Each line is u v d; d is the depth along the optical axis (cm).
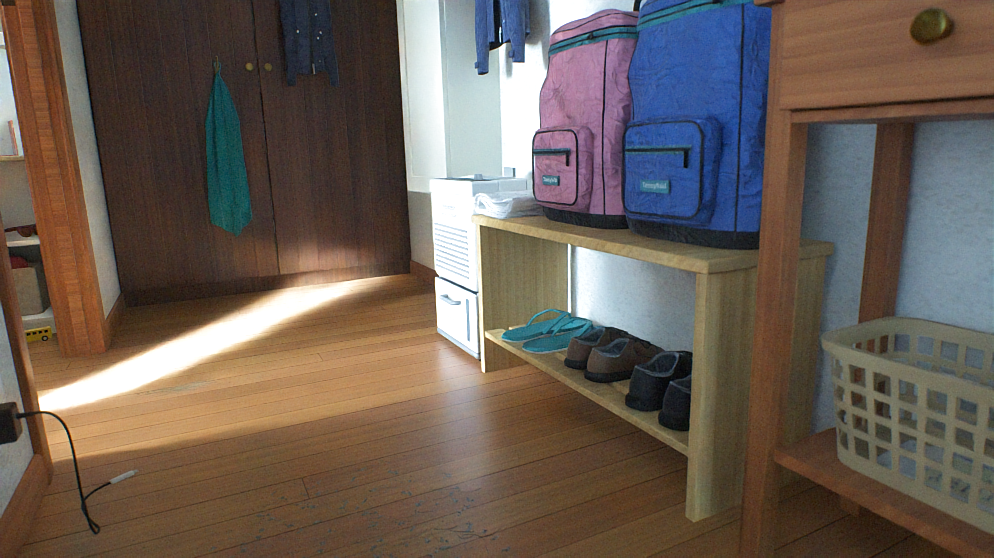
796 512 94.8
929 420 79.4
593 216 118.6
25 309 208.0
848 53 61.0
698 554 85.9
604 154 113.7
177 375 164.6
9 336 102.6
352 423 132.1
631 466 110.6
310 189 265.9
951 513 63.7
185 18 232.9
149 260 242.3
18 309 106.1
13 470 96.0
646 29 100.9
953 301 81.9
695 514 93.1
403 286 267.4
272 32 247.8
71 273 177.3
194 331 206.9
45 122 168.0
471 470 111.1
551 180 123.4
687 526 92.4
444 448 119.7
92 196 205.9
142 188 236.7
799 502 97.4
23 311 207.9
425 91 199.0
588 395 117.0
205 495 105.0
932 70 54.1
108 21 221.8
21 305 207.3
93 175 213.4
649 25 99.7
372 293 255.8
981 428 59.0
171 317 226.4
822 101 64.2
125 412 140.9
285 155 258.7
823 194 97.6
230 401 145.9
